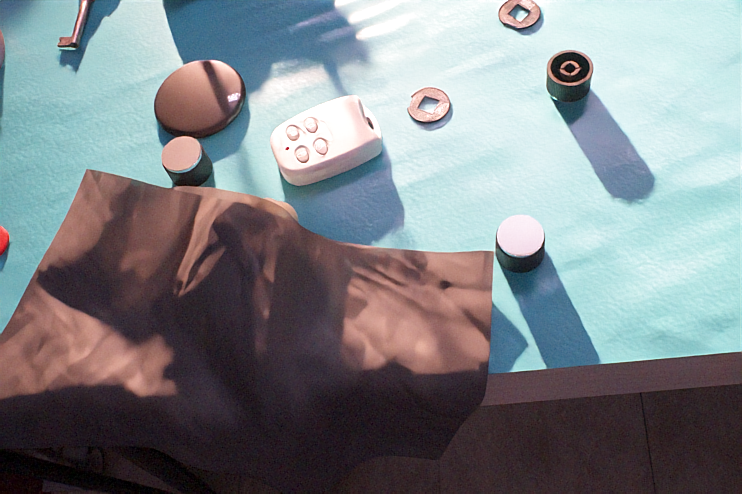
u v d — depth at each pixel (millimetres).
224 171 473
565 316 404
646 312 399
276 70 502
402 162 459
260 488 1232
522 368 395
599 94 461
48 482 1168
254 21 524
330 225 447
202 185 471
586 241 421
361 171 460
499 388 428
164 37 528
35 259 464
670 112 449
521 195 439
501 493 1180
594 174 438
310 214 452
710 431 1179
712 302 397
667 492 1149
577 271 414
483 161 452
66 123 506
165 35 529
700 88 454
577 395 440
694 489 1146
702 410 1194
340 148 451
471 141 459
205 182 471
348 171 461
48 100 517
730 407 1190
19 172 494
